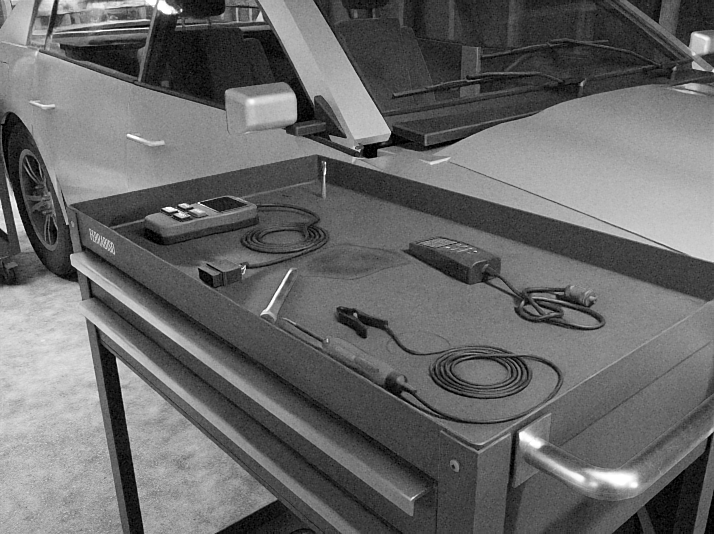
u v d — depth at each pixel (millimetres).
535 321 789
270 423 736
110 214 1092
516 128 1546
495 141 1487
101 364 1117
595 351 725
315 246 999
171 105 1937
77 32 3310
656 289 864
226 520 1717
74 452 1970
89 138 2351
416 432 549
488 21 3871
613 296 847
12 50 2920
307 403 661
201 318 794
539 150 1436
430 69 3252
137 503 1277
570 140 1485
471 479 511
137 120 2081
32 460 1940
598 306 822
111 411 1190
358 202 1209
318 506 653
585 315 801
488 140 1493
